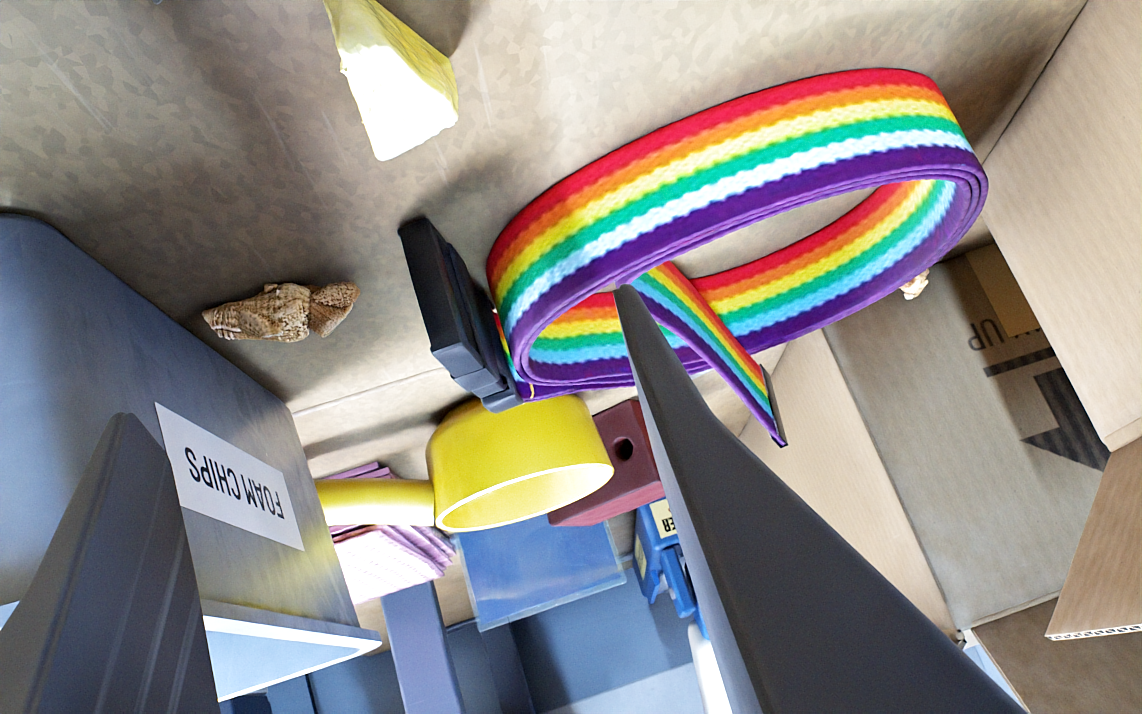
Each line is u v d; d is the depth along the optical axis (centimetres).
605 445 53.5
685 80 26.3
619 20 23.1
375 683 126.0
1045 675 39.2
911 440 44.6
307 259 28.7
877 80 28.6
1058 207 33.8
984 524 43.1
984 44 29.7
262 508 29.6
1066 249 34.2
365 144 24.4
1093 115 30.3
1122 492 32.5
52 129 20.4
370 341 35.5
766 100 27.8
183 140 22.2
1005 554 42.6
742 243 38.1
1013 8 28.3
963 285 47.5
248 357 33.6
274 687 126.2
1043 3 28.5
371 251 29.5
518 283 30.0
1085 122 30.8
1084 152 31.4
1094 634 30.2
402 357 37.9
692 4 23.4
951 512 43.3
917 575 44.2
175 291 28.1
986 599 41.9
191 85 20.6
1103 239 31.9
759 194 26.8
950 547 42.8
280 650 36.0
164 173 23.0
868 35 27.2
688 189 27.2
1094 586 31.2
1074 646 39.9
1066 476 43.8
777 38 25.9
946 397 45.4
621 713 123.8
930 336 46.5
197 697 13.1
